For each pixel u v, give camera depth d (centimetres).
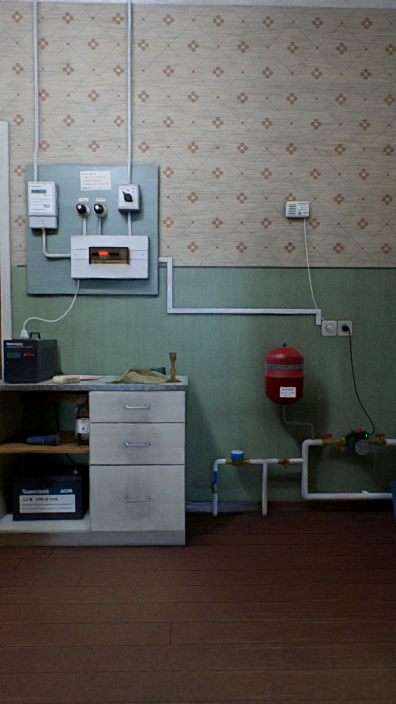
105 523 211.8
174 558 206.0
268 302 255.2
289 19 248.4
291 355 236.1
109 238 243.3
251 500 260.2
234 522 244.6
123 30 246.7
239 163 251.4
